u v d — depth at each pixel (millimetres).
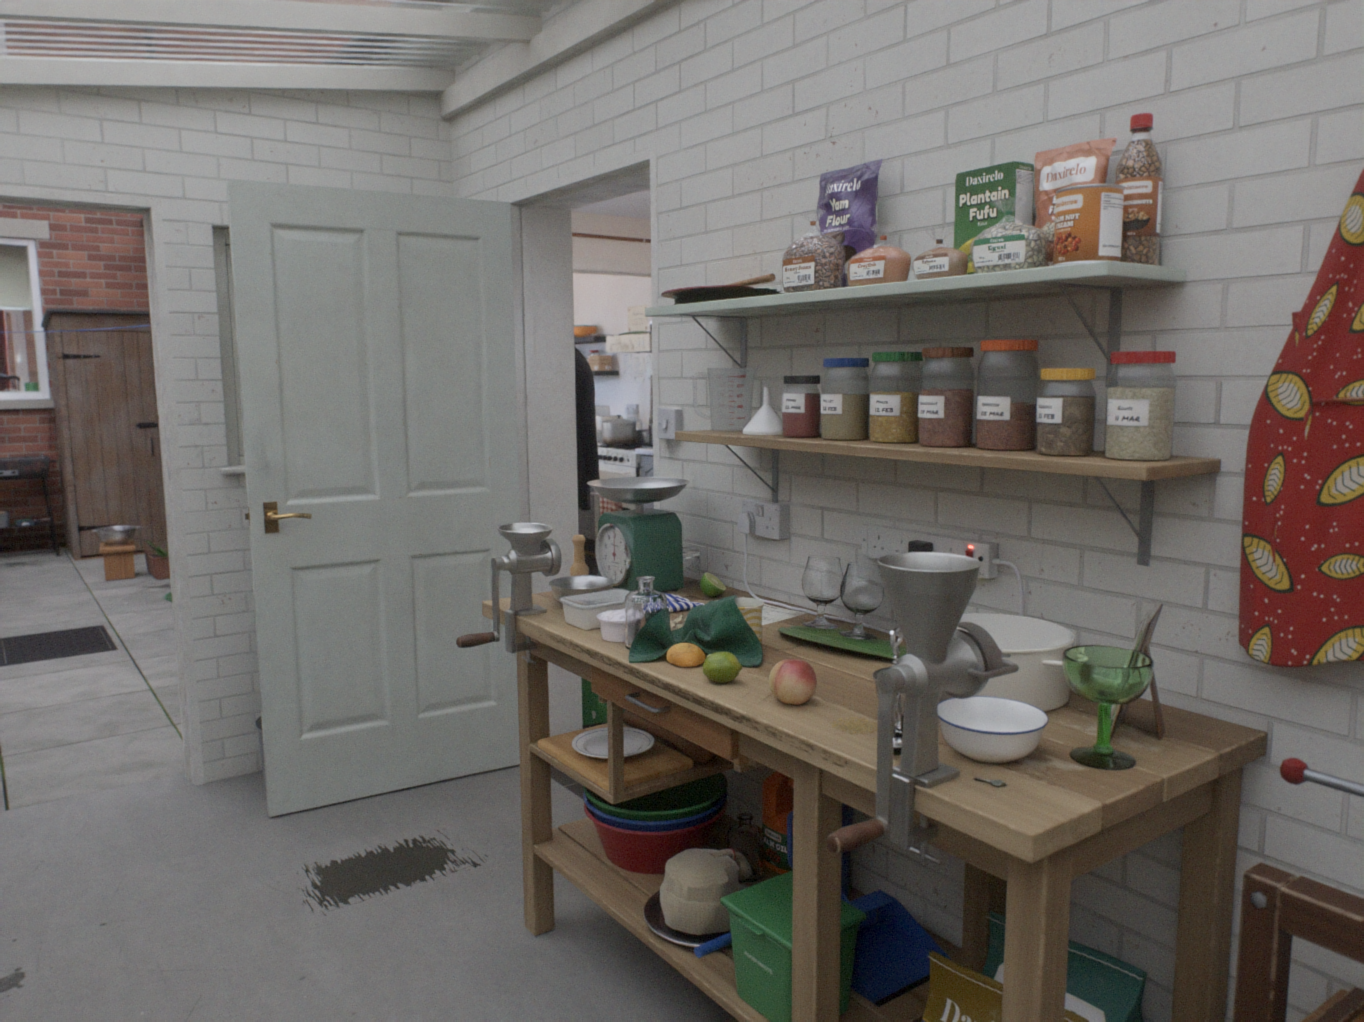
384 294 3301
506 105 3476
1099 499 1776
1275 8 1480
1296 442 1443
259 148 3486
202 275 3424
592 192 3319
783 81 2342
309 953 2538
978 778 1391
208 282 3437
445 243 3392
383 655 3441
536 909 2599
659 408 2827
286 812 3327
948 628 1341
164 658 5208
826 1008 1726
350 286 3249
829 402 2057
